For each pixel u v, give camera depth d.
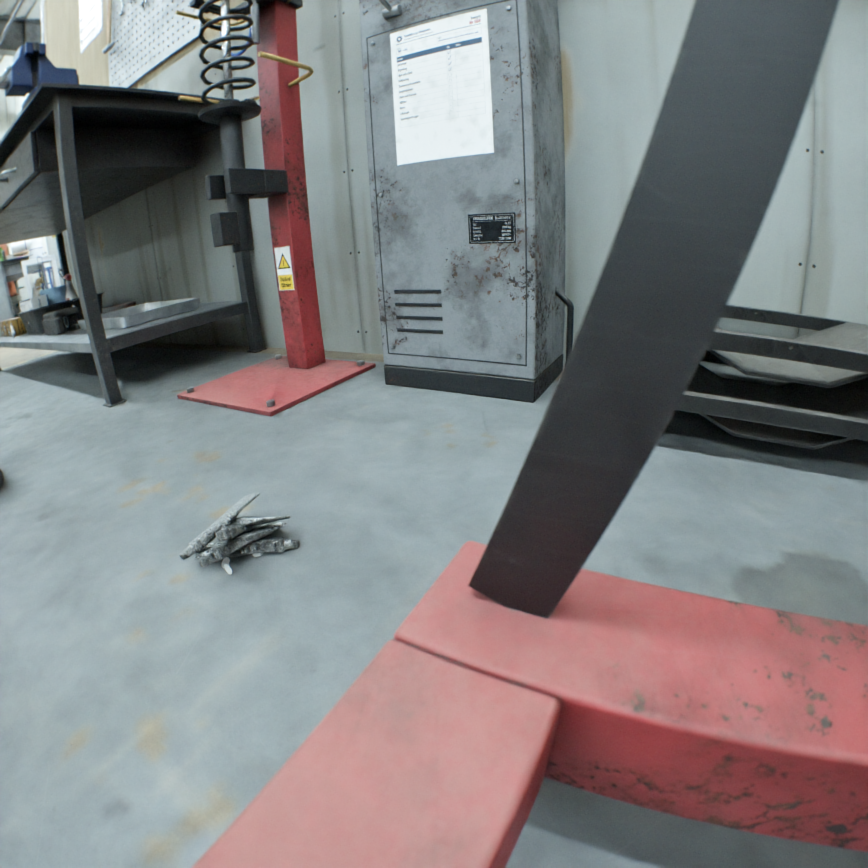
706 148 0.106
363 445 0.805
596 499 0.164
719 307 0.122
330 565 0.509
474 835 0.111
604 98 0.841
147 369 1.511
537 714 0.151
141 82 1.443
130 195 1.626
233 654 0.386
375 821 0.116
